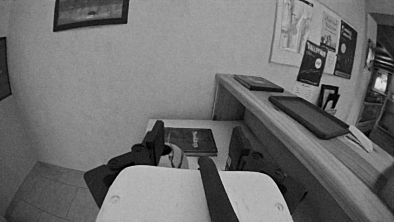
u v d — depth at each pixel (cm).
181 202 6.1
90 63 85.6
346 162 23.4
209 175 6.5
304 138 33.3
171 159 50.0
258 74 111.8
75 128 99.1
